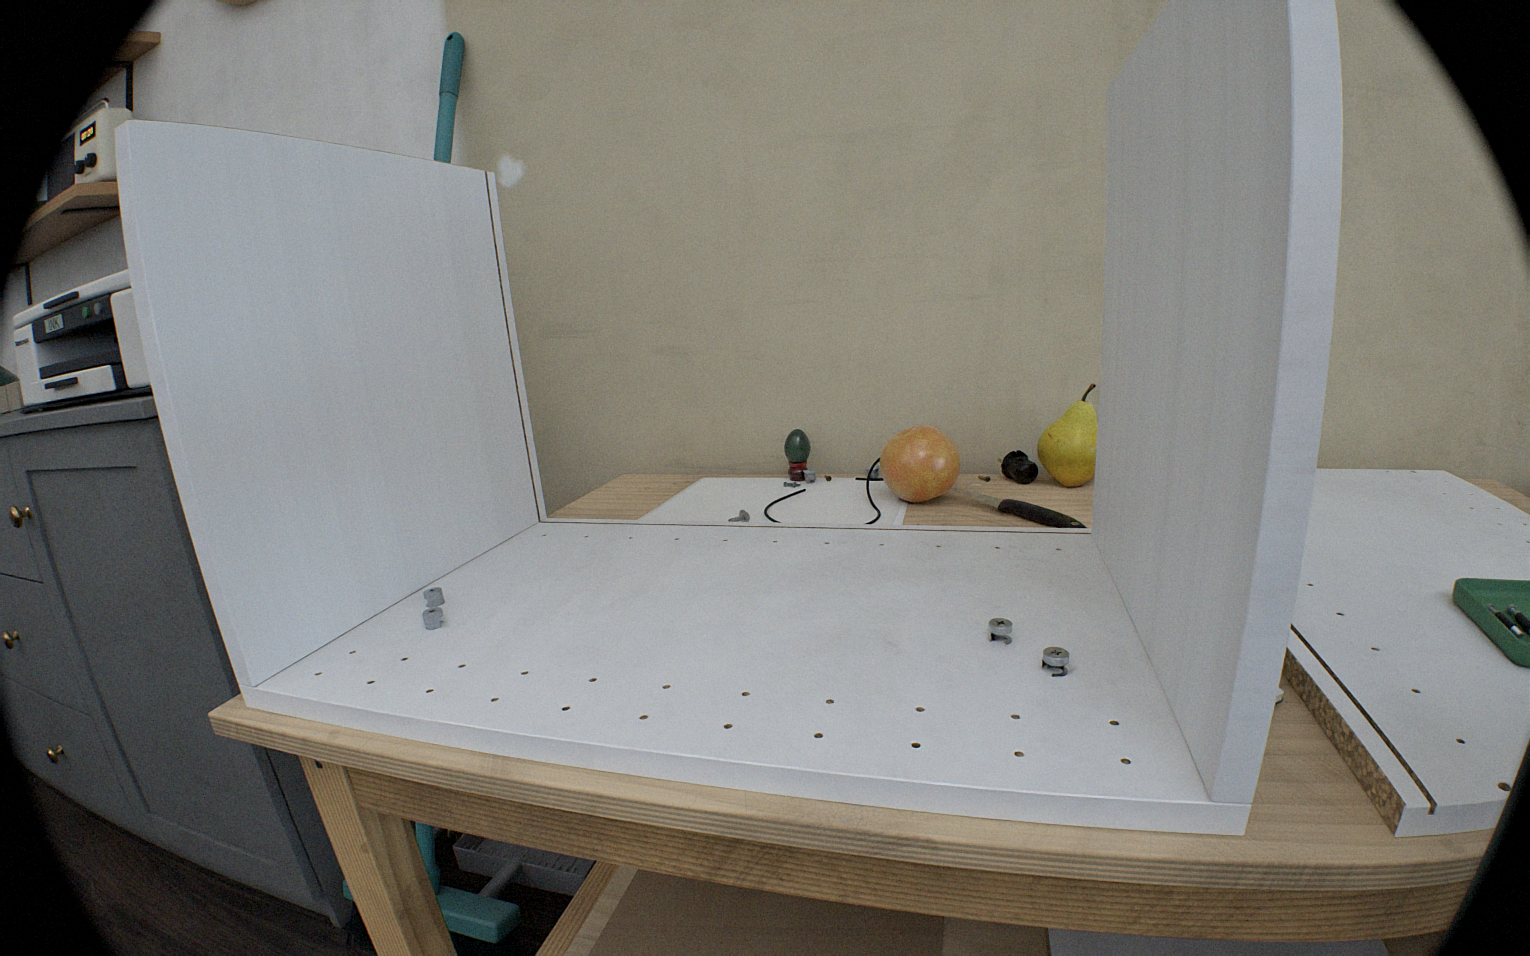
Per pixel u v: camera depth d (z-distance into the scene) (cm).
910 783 31.9
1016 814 31.0
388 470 55.3
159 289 36.6
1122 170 46.4
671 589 55.5
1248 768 27.5
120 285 70.3
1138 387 43.9
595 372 101.3
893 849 31.5
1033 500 77.2
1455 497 62.2
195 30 101.9
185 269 38.1
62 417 74.2
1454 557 49.0
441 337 60.9
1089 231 79.2
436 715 39.7
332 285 49.2
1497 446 72.4
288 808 88.5
